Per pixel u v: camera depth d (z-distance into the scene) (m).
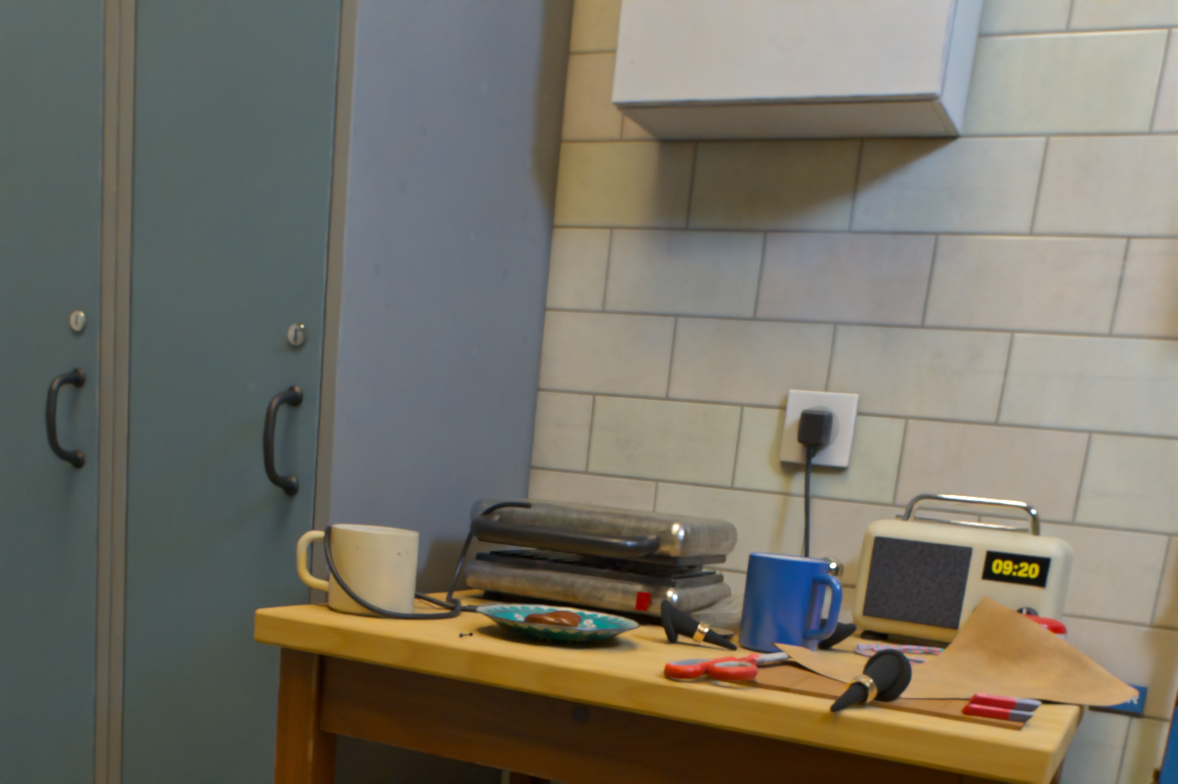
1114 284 1.365
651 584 1.373
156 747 1.483
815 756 1.014
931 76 1.270
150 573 1.441
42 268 1.431
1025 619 1.210
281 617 1.187
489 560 1.454
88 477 1.456
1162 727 1.420
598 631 1.141
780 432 1.549
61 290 1.425
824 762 1.012
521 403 1.643
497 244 1.514
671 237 1.565
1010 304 1.413
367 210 1.278
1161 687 1.414
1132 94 1.327
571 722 1.104
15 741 1.584
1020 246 1.398
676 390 1.596
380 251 1.311
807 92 1.324
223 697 1.426
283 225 1.284
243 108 1.280
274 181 1.279
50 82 1.381
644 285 1.591
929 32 1.264
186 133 1.315
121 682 1.490
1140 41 1.316
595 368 1.638
